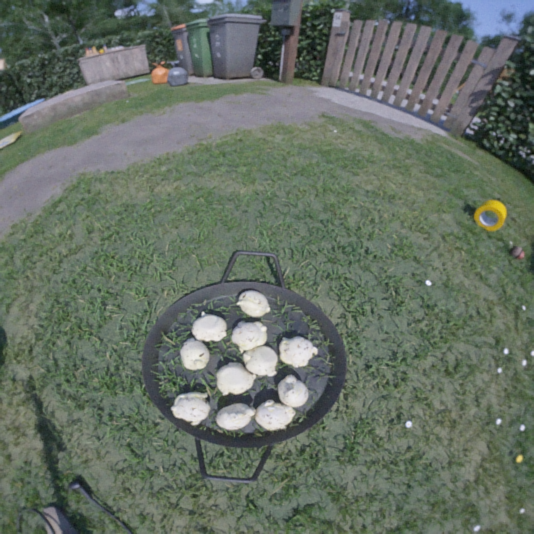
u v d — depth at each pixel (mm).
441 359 438
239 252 467
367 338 464
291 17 1081
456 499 215
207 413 360
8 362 376
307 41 1600
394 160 906
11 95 2159
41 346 417
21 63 1833
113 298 503
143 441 332
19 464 238
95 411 348
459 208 766
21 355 393
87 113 1507
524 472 210
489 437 293
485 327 465
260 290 515
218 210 660
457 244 622
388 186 791
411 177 830
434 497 230
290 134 1016
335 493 273
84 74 2595
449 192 821
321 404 384
